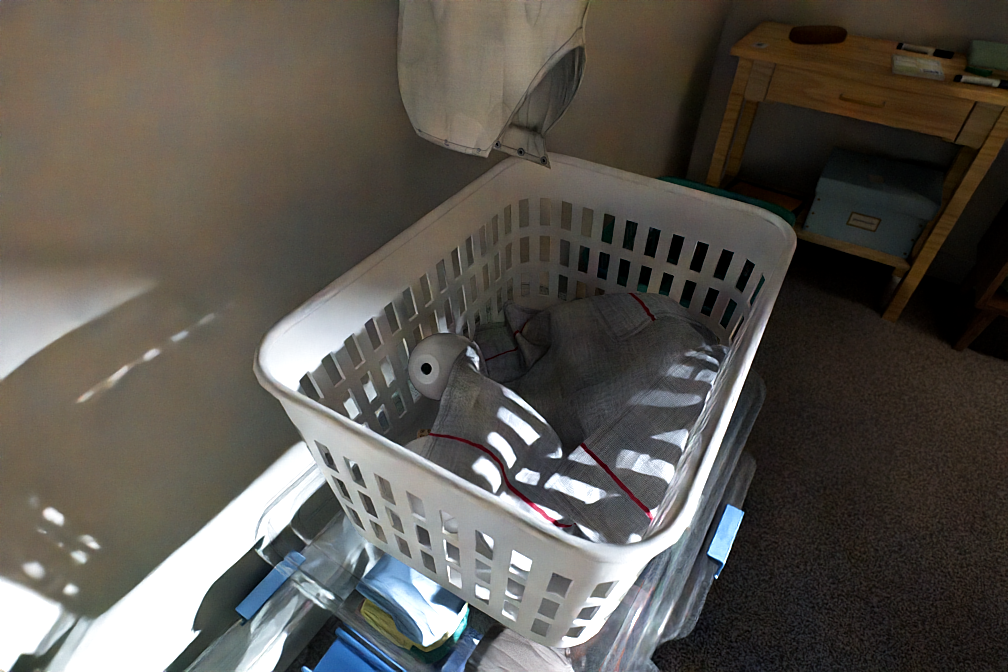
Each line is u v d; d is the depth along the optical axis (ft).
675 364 1.862
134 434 1.928
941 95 4.635
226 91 1.755
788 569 3.830
